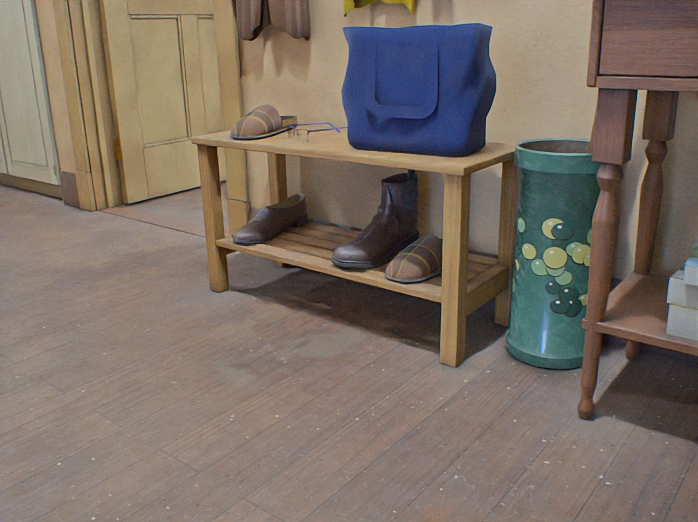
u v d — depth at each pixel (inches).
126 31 107.24
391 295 71.67
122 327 65.32
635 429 46.31
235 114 82.48
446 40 50.69
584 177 49.67
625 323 44.74
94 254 88.14
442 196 67.50
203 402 51.44
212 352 59.66
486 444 45.22
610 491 40.10
